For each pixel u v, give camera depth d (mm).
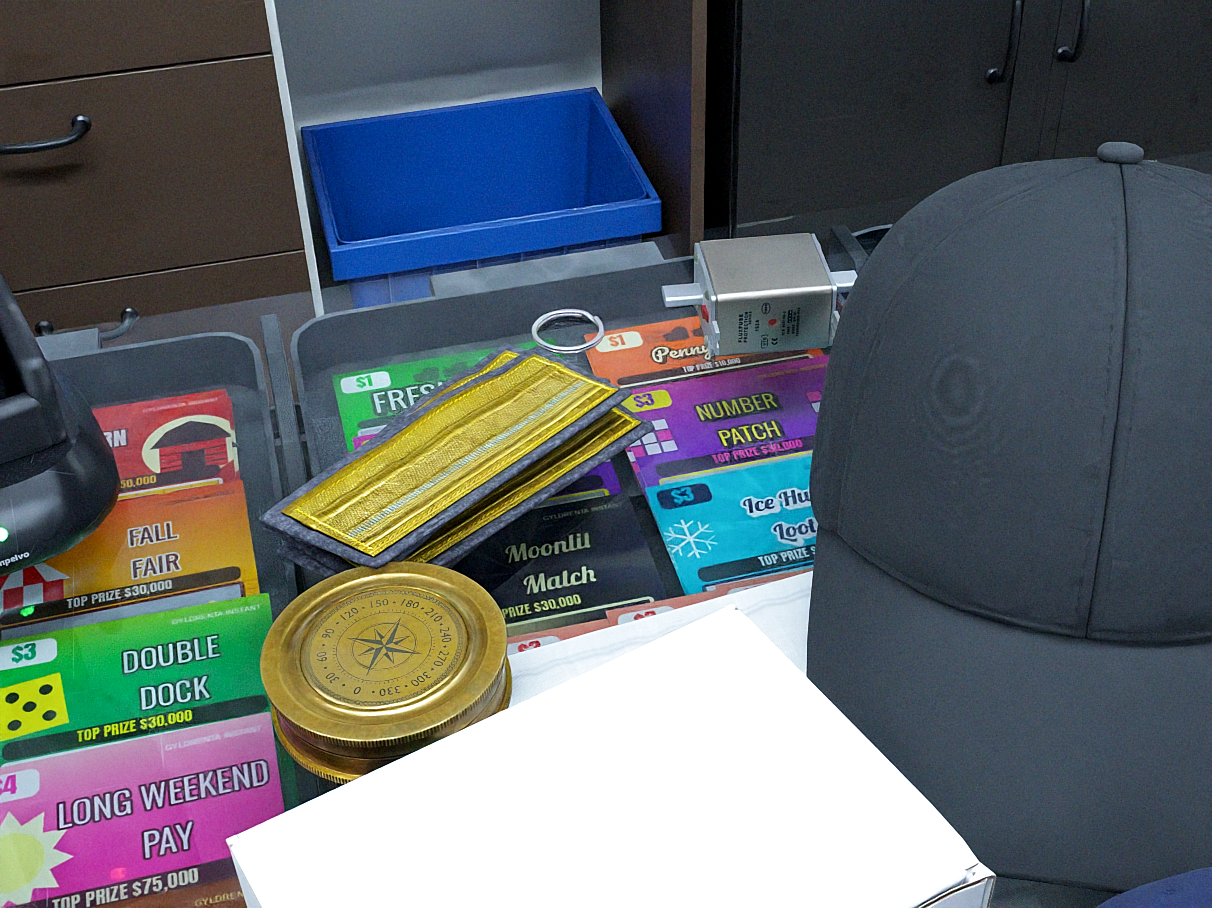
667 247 2114
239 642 583
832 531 516
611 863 386
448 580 515
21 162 1716
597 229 2020
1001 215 470
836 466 505
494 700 491
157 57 1685
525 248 2010
